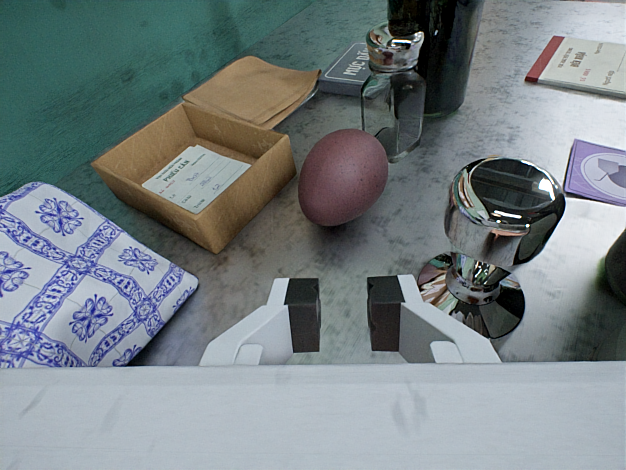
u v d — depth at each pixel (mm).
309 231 260
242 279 239
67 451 54
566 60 358
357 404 59
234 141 320
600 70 339
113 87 368
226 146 335
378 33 235
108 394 63
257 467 50
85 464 52
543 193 132
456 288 186
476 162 148
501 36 421
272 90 388
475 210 134
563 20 428
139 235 279
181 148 345
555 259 219
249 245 258
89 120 359
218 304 229
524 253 137
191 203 285
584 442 51
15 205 172
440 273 201
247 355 81
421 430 54
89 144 366
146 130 310
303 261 243
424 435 53
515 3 478
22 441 56
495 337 181
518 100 333
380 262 234
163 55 403
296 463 51
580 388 59
